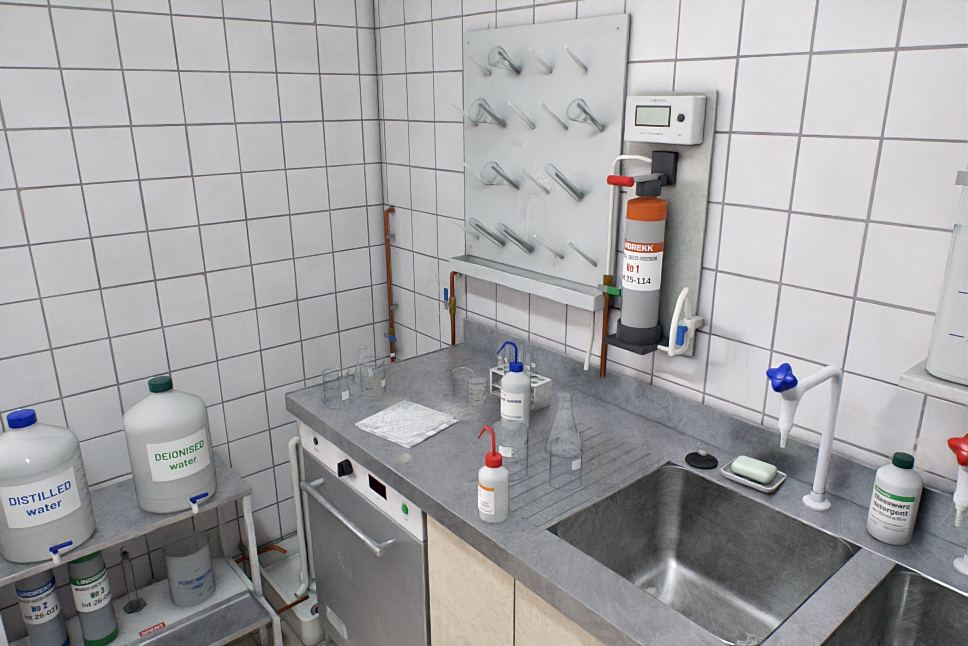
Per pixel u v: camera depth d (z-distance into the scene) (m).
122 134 1.940
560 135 1.802
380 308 2.648
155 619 2.085
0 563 1.730
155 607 2.134
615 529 1.472
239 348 2.313
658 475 1.542
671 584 1.533
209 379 2.270
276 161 2.247
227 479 2.108
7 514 1.681
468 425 1.741
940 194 1.188
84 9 1.816
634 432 1.701
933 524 1.293
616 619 1.092
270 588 2.371
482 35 1.948
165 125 2.008
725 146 1.471
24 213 1.833
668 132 1.502
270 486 2.513
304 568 2.352
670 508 1.572
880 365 1.321
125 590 2.250
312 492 1.845
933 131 1.177
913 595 1.204
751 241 1.471
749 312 1.508
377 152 2.482
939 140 1.174
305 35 2.213
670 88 1.544
